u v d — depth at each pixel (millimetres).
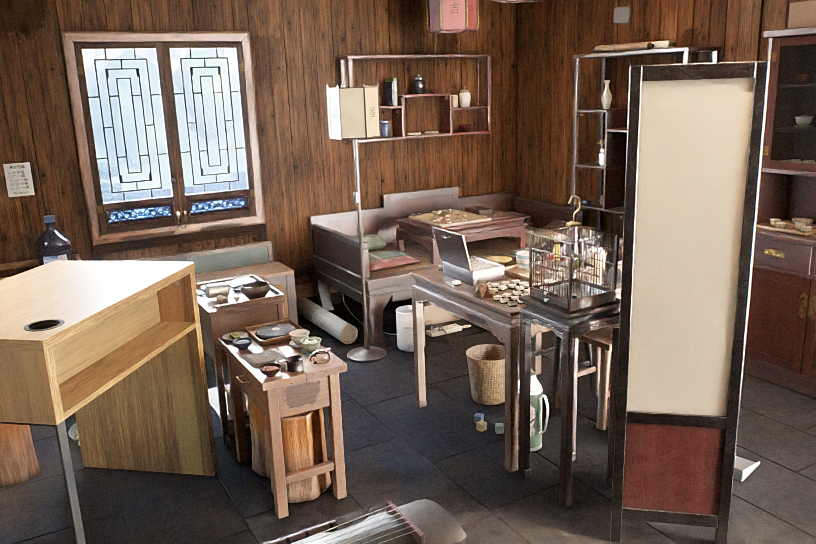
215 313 3365
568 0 5628
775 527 2787
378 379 4340
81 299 2579
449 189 6113
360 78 5594
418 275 3713
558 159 6012
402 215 5938
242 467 3378
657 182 2382
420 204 6003
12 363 2202
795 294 3872
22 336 2198
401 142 5885
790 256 3861
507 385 3163
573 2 5584
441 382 4265
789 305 3913
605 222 5650
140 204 4946
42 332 2229
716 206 2362
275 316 3534
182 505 3082
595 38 5444
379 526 1612
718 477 2590
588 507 2966
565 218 5925
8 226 4593
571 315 2758
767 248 3972
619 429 2617
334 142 5592
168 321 3141
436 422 3763
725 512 2610
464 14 5066
